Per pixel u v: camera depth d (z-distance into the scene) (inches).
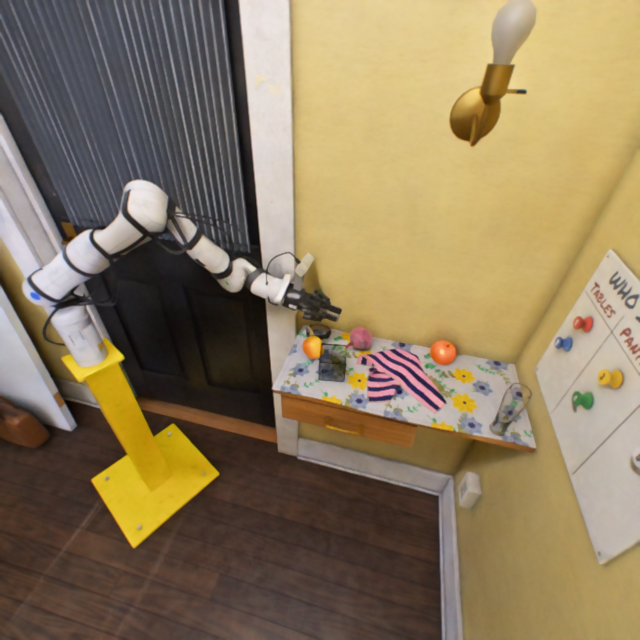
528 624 30.57
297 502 61.82
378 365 41.08
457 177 31.91
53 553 55.04
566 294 33.87
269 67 29.72
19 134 45.33
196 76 35.24
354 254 39.25
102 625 48.64
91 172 45.57
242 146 38.99
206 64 34.60
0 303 54.09
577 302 31.11
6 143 45.07
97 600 50.70
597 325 27.69
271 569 54.01
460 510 53.62
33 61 38.77
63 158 44.97
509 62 21.70
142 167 43.15
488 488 44.26
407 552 56.39
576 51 25.22
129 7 33.26
